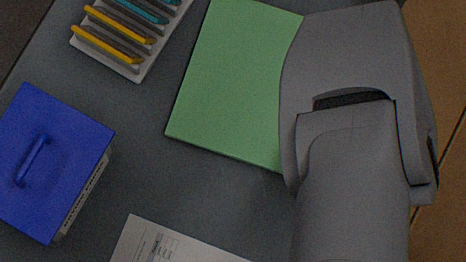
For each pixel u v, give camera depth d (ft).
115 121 3.823
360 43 2.095
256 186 3.739
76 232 3.765
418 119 2.002
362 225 1.845
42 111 3.514
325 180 1.938
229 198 3.739
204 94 3.779
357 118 2.005
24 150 3.496
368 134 1.971
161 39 3.835
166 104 3.818
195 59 3.804
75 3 3.915
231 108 3.761
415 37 3.253
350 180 1.913
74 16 3.906
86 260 3.744
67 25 3.902
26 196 3.468
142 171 3.783
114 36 3.852
